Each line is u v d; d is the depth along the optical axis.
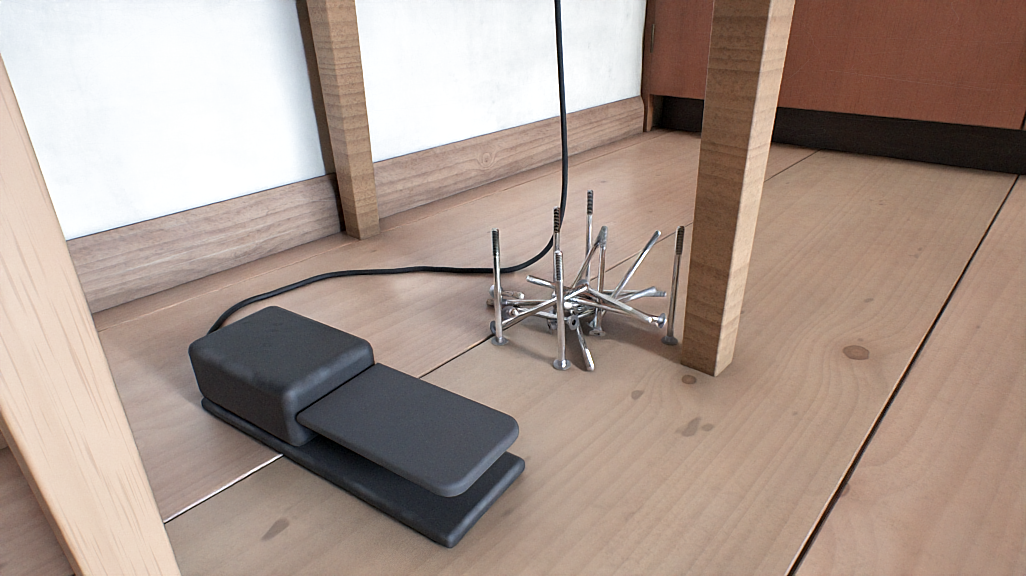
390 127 0.793
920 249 0.669
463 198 0.874
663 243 0.704
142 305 0.596
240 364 0.390
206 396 0.426
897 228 0.727
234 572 0.318
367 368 0.413
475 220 0.790
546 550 0.325
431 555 0.324
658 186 0.901
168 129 0.600
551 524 0.341
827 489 0.358
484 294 0.598
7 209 0.176
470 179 0.907
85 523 0.217
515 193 0.889
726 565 0.314
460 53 0.845
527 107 0.977
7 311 0.182
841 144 1.051
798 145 1.098
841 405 0.429
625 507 0.350
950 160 0.955
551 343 0.513
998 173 0.915
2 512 0.359
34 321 0.188
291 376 0.375
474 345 0.516
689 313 0.458
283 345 0.408
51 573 0.320
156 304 0.597
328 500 0.361
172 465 0.391
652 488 0.363
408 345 0.516
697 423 0.415
